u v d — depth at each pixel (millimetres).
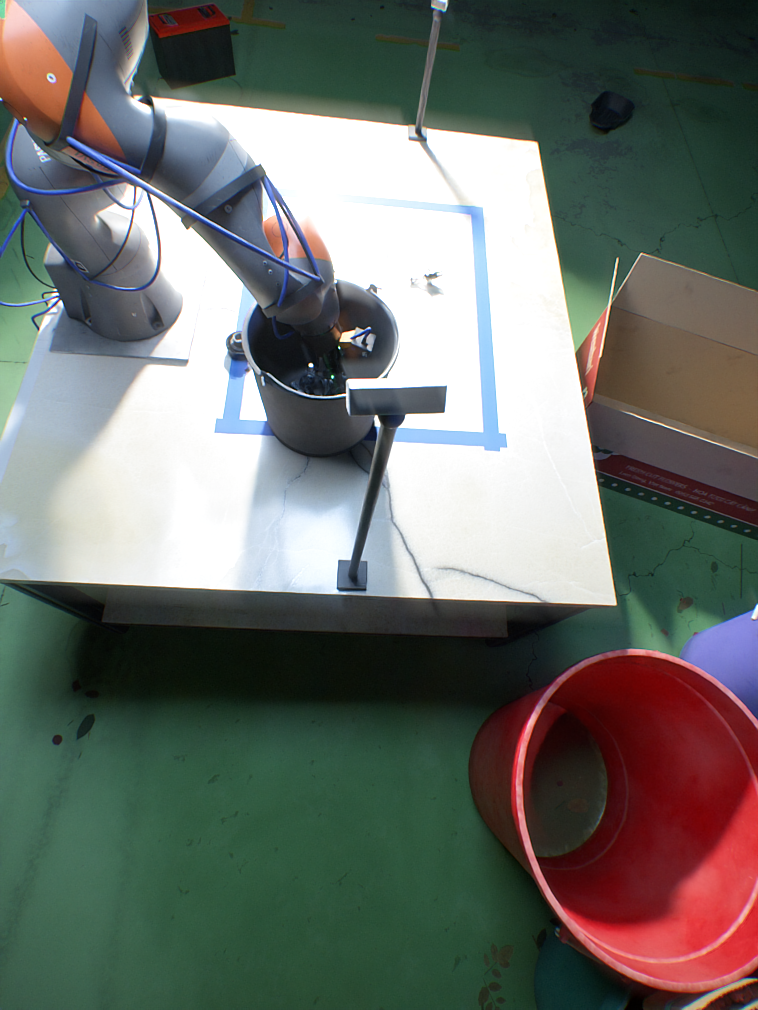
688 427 2271
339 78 3049
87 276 1112
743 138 3230
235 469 1153
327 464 1180
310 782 1591
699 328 1852
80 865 1450
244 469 1155
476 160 1669
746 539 2083
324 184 1551
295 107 2897
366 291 1045
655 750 1453
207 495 1122
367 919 1467
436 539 1135
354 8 3377
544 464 1237
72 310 1236
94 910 1414
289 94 2939
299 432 1077
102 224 1050
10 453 1115
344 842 1536
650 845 1384
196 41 2725
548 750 1679
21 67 553
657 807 1430
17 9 537
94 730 1587
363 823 1561
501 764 1242
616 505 2084
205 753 1593
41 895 1415
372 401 478
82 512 1079
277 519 1116
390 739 1662
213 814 1531
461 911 1497
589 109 3183
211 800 1545
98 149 629
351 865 1515
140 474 1126
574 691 1562
